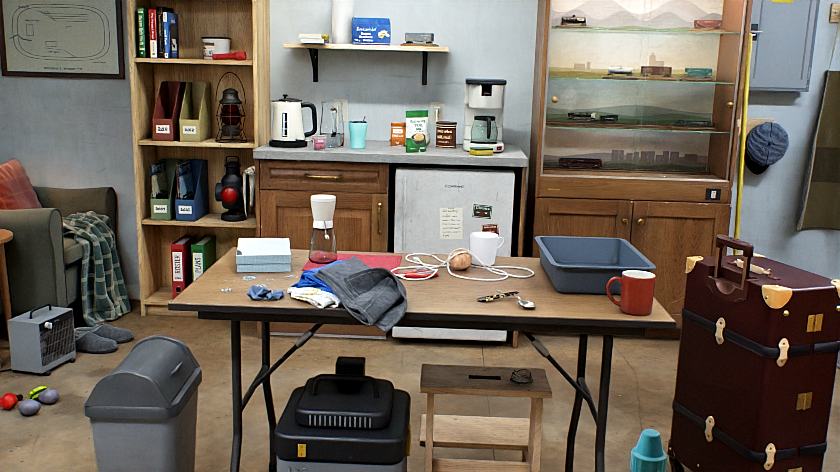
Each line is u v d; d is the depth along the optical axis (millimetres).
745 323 2364
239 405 2179
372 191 3790
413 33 4058
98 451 2269
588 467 2788
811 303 2293
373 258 2479
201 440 2908
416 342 3967
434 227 3783
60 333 3618
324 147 3770
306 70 4241
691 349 2602
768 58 4044
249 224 4137
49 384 3357
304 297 2020
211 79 4251
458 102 4244
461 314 1976
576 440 2984
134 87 4004
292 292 2066
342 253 2547
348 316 1988
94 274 4102
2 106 4344
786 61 4044
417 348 3885
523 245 4388
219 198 4185
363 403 2182
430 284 2225
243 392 3329
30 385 3342
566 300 2109
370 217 3824
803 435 2389
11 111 4348
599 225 3962
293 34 4206
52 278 3747
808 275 2424
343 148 3887
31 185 4175
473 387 2257
